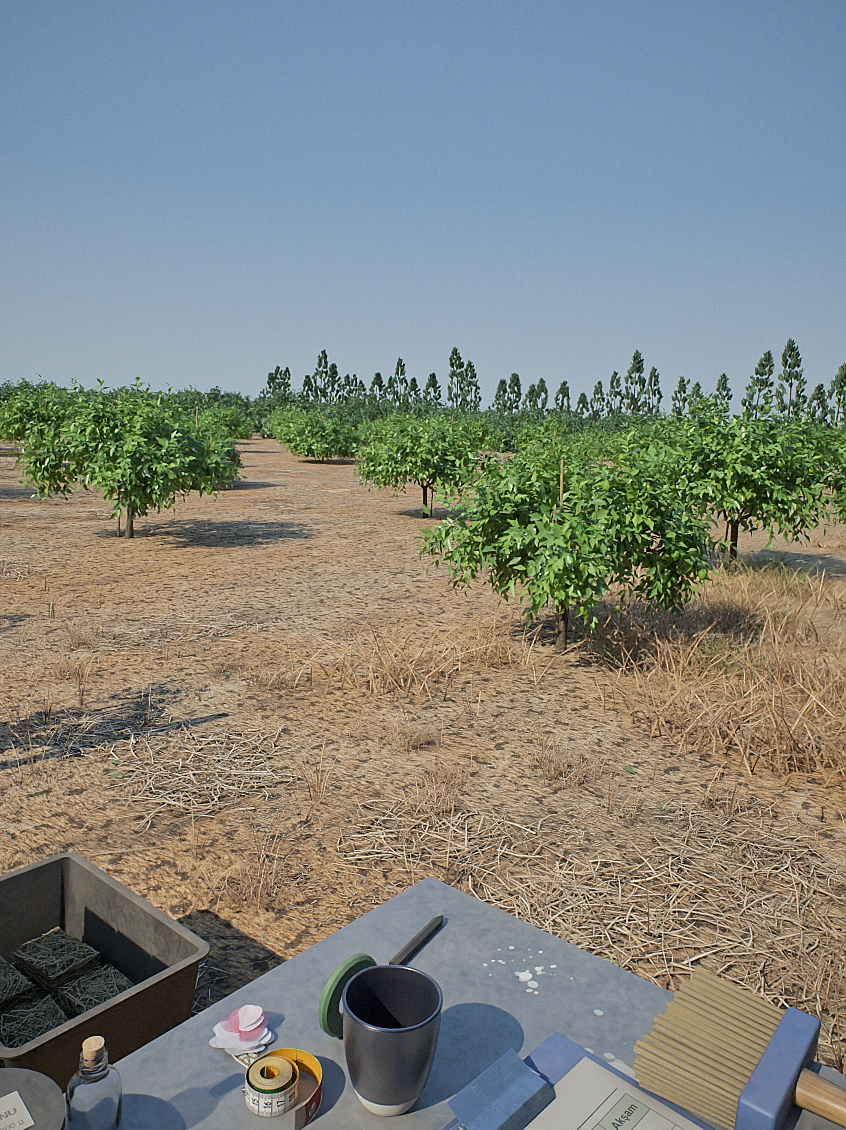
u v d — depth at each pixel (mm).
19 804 2971
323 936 2306
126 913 1921
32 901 2020
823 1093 715
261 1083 708
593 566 4473
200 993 2058
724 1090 713
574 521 4853
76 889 2057
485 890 2553
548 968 910
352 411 37826
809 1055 763
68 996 1762
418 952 926
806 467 7387
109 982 1809
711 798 3257
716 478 7364
